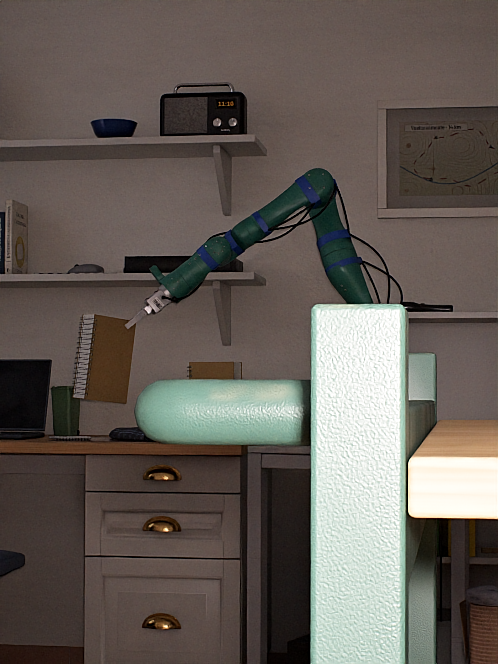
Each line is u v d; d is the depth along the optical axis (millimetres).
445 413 4306
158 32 4501
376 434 376
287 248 4415
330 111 4414
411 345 4329
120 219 4493
